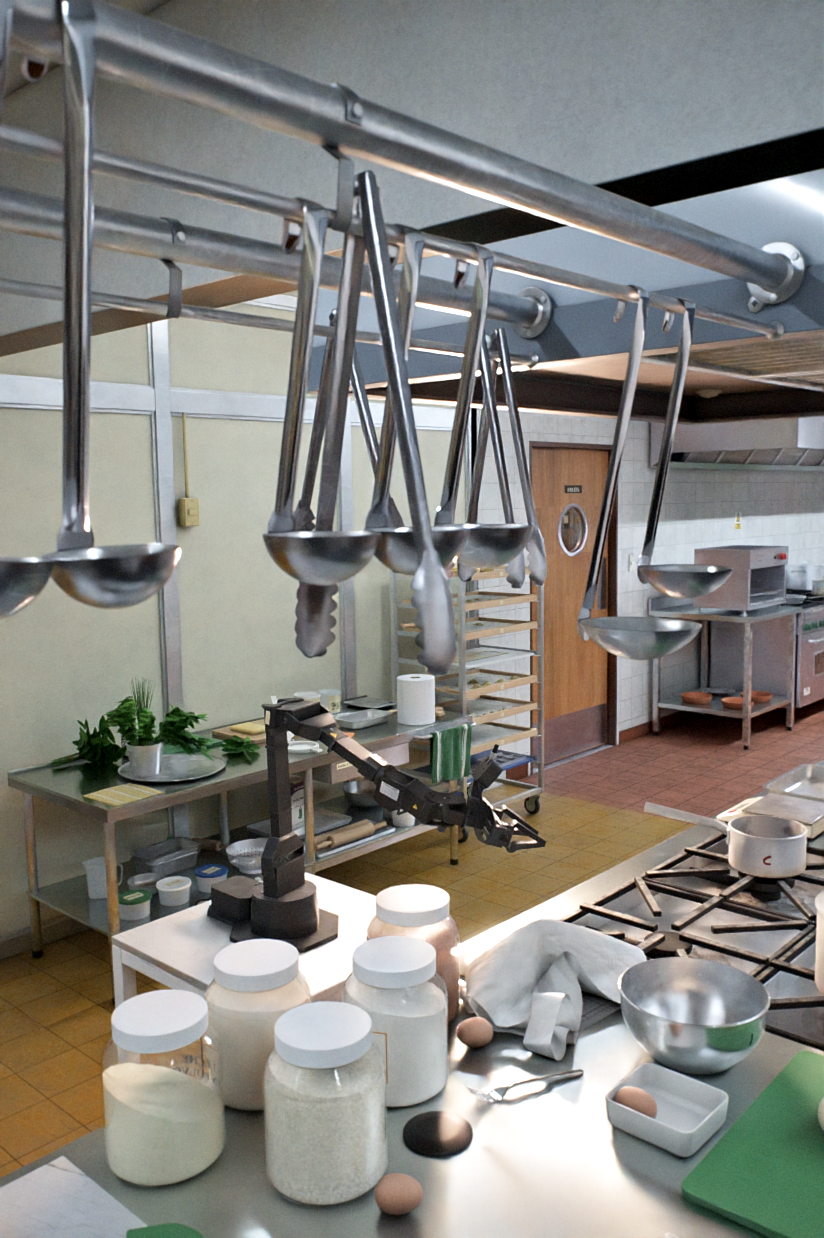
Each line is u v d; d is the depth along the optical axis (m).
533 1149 1.314
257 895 1.955
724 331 1.289
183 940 1.953
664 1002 1.615
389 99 1.852
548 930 1.739
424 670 5.657
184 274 2.308
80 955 3.967
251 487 4.701
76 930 4.170
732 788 6.054
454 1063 1.517
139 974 3.800
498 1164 1.285
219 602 4.612
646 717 7.431
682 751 6.941
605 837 5.231
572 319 1.437
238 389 4.612
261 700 4.826
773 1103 1.382
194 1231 1.169
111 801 3.496
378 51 1.859
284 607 4.892
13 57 2.531
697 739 7.270
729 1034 1.420
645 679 7.385
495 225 1.816
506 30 1.669
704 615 7.040
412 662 5.285
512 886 4.597
